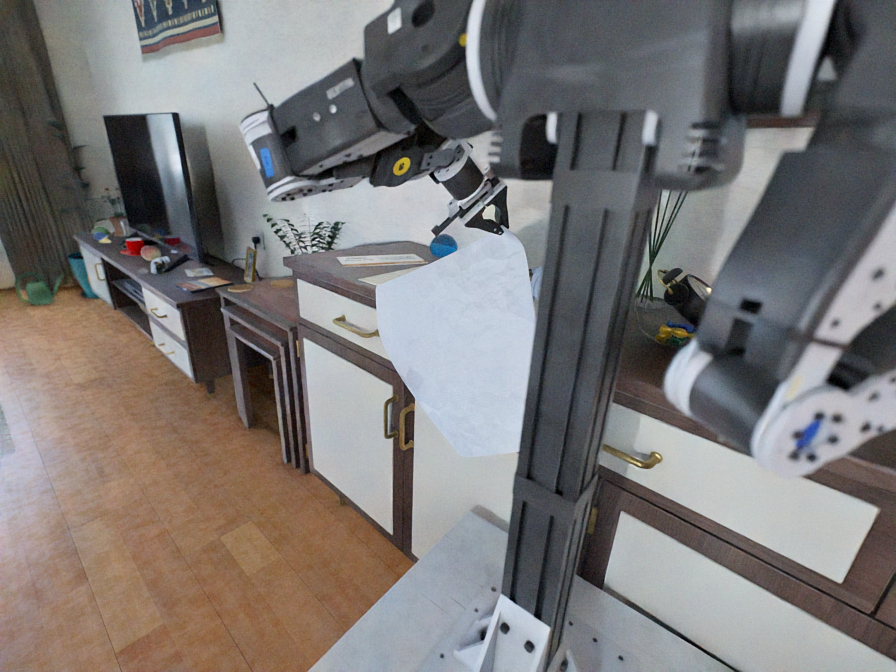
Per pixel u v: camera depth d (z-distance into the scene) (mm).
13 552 1262
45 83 3087
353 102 399
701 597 609
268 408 1993
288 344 1436
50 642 1045
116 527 1351
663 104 249
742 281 257
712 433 548
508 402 704
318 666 574
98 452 1667
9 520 1364
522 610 477
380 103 391
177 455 1668
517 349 695
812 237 230
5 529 1333
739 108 267
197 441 1751
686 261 927
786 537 519
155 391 2088
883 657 488
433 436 927
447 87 354
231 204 2352
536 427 411
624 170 298
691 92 240
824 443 254
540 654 459
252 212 2212
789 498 507
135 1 2449
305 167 440
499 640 504
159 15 2290
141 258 2400
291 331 1373
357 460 1178
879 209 209
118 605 1129
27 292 3049
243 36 1862
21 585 1172
